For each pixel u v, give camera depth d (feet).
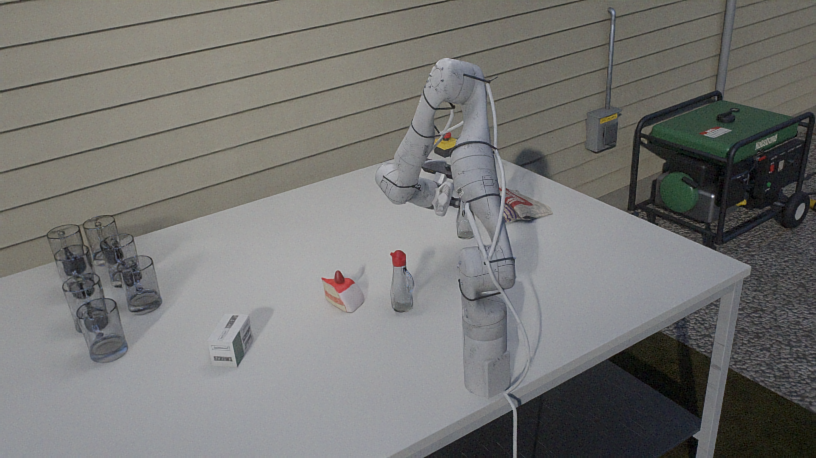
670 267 6.499
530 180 8.333
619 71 11.883
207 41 7.797
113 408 5.267
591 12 11.034
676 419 7.458
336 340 5.836
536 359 5.469
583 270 6.544
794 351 9.481
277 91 8.474
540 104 11.061
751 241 12.042
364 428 4.929
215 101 8.087
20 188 7.224
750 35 13.698
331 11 8.528
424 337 5.799
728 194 10.972
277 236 7.490
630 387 7.931
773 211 12.130
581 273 6.501
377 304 6.260
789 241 11.967
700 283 6.242
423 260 6.876
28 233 7.403
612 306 6.019
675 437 7.238
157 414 5.181
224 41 7.901
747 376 9.109
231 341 5.503
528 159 11.310
